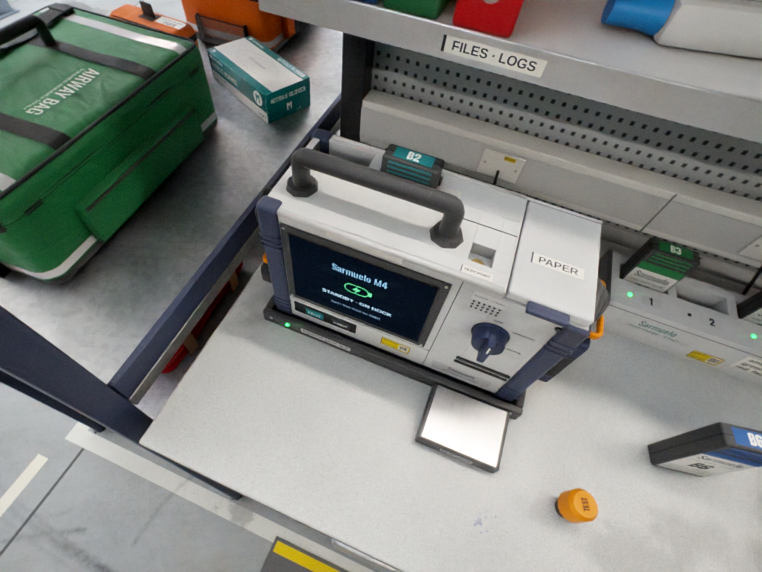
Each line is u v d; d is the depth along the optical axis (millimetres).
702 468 554
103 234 658
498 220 485
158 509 1287
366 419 600
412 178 500
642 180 716
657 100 394
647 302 656
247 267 1198
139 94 661
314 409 603
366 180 435
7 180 523
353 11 438
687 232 747
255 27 1007
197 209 767
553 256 457
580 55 414
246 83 896
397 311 531
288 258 535
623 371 671
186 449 560
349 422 596
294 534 1274
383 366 643
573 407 630
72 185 594
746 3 403
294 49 1120
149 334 565
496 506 546
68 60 676
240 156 857
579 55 414
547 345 460
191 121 771
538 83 423
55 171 564
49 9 755
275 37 1049
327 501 536
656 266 637
